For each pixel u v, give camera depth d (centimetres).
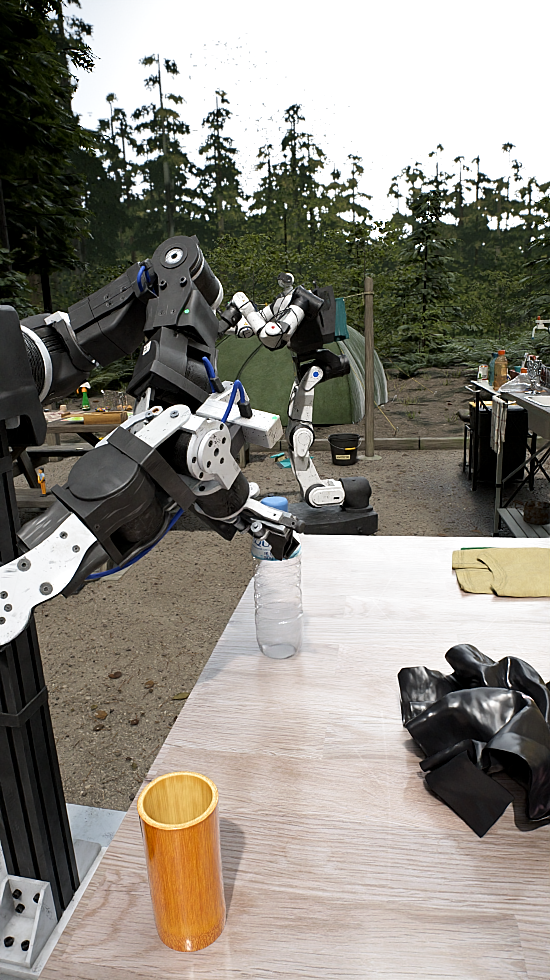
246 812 54.4
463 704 57.3
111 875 48.2
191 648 245.4
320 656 80.5
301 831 52.0
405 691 66.6
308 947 41.7
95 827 94.1
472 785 52.1
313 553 117.5
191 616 273.3
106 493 49.6
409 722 58.4
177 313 68.1
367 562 111.9
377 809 54.1
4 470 66.3
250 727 66.5
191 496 58.0
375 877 47.1
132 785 170.1
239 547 358.4
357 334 911.5
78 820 95.6
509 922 42.7
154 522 54.8
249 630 88.3
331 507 369.2
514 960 39.9
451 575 104.4
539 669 74.8
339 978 39.5
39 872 76.4
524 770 53.8
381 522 391.5
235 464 58.9
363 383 838.2
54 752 76.6
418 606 93.5
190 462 54.1
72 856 80.7
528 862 47.6
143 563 338.9
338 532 342.4
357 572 107.5
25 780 71.5
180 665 233.0
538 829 50.8
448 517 396.8
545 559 103.3
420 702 62.4
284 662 79.4
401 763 59.8
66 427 335.0
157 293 75.0
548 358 773.5
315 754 61.7
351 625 88.5
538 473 500.1
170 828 38.8
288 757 61.5
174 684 220.3
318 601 96.8
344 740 63.7
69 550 48.7
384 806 54.4
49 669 233.3
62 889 78.1
